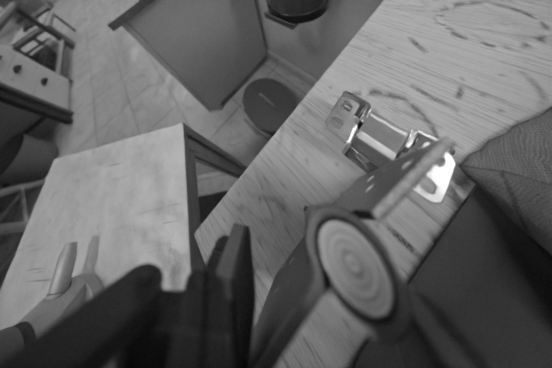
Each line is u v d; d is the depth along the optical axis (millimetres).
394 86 180
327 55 680
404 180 55
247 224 156
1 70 1216
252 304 66
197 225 267
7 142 1175
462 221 117
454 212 122
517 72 154
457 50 180
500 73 157
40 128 1405
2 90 1146
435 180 109
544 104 137
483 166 126
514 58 160
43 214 333
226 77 911
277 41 919
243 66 966
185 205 261
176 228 248
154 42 575
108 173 338
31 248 302
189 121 1058
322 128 180
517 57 160
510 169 121
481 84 157
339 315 114
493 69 161
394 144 131
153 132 358
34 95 1299
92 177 345
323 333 112
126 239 261
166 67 649
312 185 156
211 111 961
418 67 183
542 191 104
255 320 124
